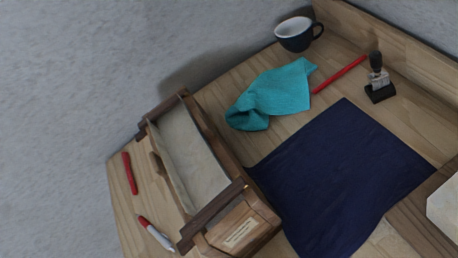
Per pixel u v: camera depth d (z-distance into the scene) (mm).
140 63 398
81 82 327
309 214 384
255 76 535
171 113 393
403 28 480
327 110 483
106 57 342
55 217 381
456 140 458
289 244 362
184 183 325
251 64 557
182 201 285
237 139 450
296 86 504
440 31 422
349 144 447
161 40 407
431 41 453
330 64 551
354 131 460
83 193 416
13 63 232
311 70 530
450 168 412
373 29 497
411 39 452
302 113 481
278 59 563
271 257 351
